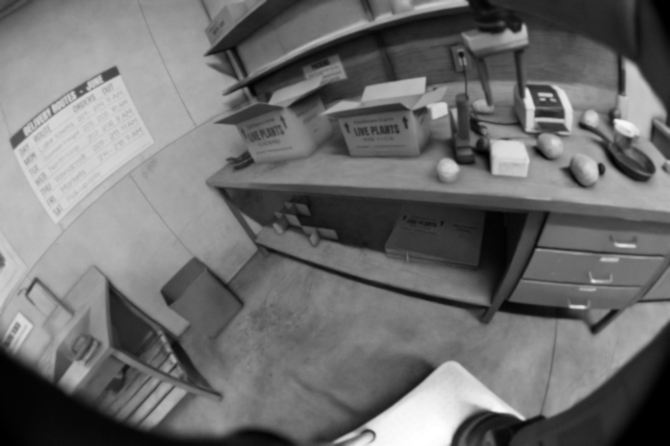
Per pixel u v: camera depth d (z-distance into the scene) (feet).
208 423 2.449
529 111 1.591
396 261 3.678
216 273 5.548
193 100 4.693
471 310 2.895
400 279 3.349
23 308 1.429
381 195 2.130
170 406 2.224
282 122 3.194
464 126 1.577
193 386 2.582
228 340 4.170
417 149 2.228
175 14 3.722
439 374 1.790
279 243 5.350
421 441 1.181
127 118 3.517
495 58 2.173
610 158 0.815
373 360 2.957
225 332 4.385
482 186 1.512
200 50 4.541
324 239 4.888
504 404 1.059
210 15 4.392
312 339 3.688
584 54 1.029
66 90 2.264
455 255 2.951
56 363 1.339
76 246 2.788
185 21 3.992
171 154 4.465
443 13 1.985
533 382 1.330
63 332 2.009
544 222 1.338
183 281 4.589
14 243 1.531
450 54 2.592
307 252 4.741
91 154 2.995
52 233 2.343
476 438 0.682
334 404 2.498
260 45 4.430
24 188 1.785
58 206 2.463
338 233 4.880
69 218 2.682
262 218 6.699
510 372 1.703
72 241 2.719
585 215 0.904
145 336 3.839
